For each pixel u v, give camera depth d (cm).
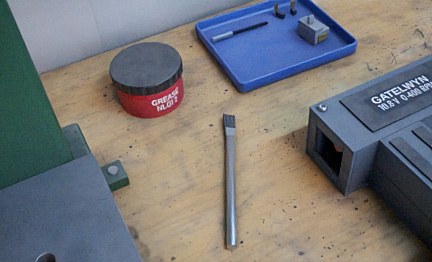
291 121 48.5
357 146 38.0
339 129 39.4
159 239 40.1
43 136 34.0
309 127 43.0
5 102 30.9
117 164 44.5
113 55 58.0
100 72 55.9
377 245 38.4
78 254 31.0
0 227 32.9
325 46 56.0
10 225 32.9
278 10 60.6
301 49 55.9
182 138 47.9
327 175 43.2
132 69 48.7
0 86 30.1
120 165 44.4
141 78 47.6
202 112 50.2
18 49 29.2
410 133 38.6
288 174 43.9
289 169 44.3
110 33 58.0
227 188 42.4
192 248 39.3
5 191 35.0
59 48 56.0
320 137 42.9
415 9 60.5
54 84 55.0
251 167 44.7
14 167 34.5
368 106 40.7
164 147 47.2
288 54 55.5
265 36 58.2
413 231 38.9
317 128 42.0
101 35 57.6
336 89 51.3
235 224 39.9
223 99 51.4
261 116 49.3
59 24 54.2
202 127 48.7
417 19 59.0
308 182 43.1
